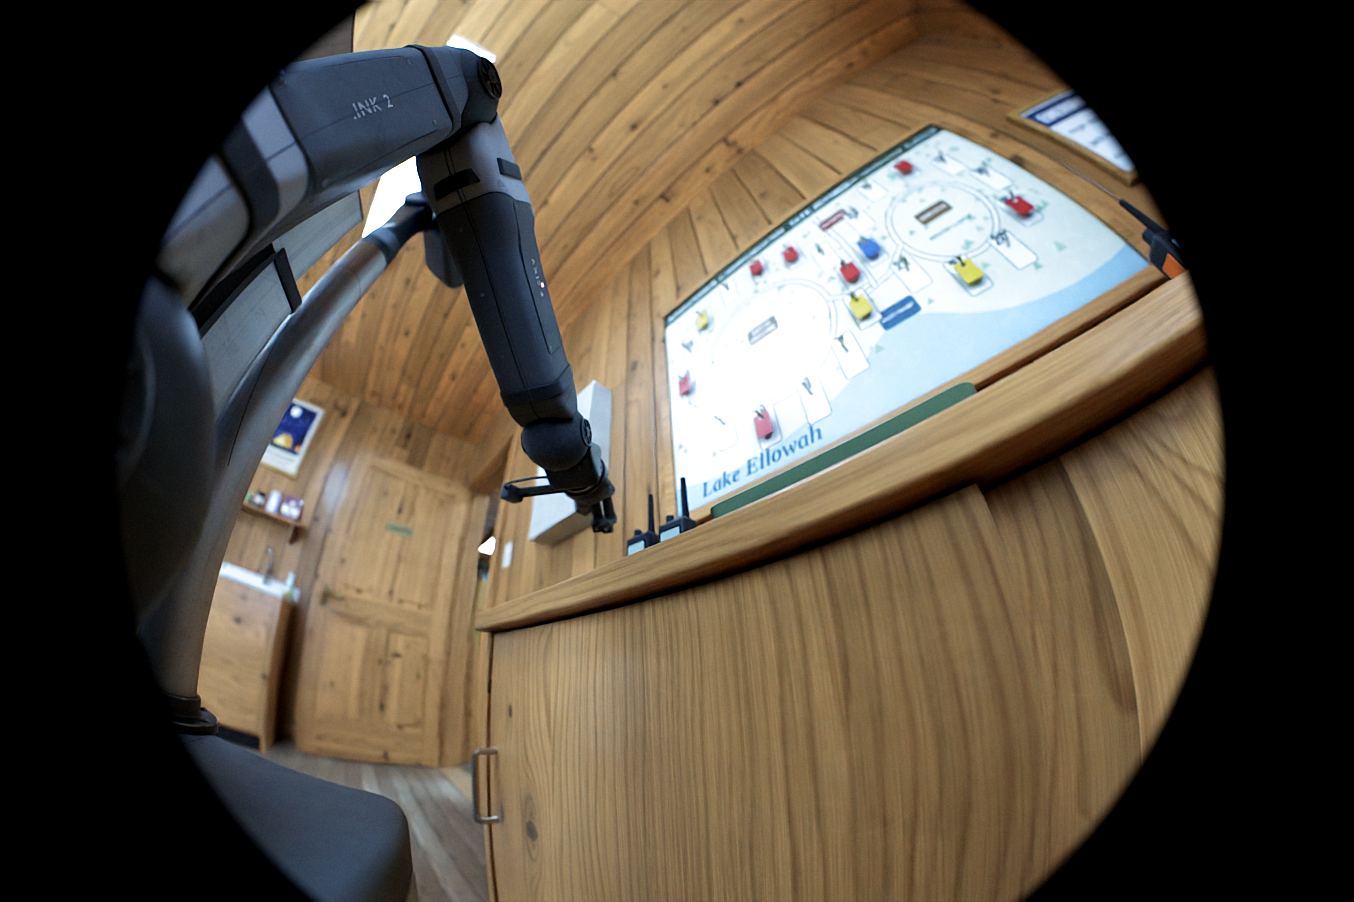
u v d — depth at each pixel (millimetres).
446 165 206
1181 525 66
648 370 1227
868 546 176
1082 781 64
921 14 588
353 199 230
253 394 176
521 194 267
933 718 120
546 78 980
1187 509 65
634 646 275
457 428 2931
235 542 1416
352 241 1412
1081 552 107
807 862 122
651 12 771
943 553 146
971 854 75
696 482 854
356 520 1940
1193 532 60
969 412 135
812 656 176
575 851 229
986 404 129
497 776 364
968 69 526
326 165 74
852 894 98
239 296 135
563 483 440
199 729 77
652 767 217
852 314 675
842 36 794
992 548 129
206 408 54
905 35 712
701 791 184
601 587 291
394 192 1219
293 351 211
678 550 243
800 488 192
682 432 955
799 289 810
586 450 409
